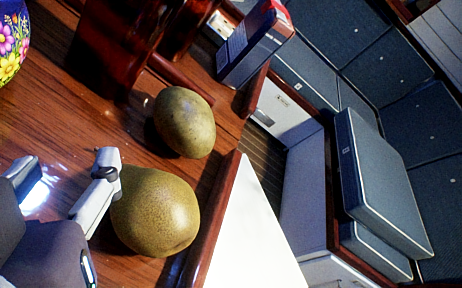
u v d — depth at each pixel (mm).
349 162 1202
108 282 236
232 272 450
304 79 1540
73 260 80
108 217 264
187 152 316
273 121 1732
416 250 1141
